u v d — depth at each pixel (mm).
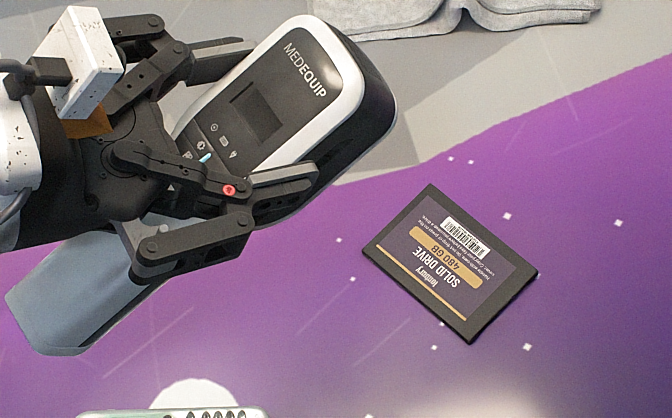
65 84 774
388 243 1239
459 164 1270
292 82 887
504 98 1289
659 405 1183
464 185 1262
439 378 1203
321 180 911
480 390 1197
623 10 1313
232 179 858
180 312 1237
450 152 1274
